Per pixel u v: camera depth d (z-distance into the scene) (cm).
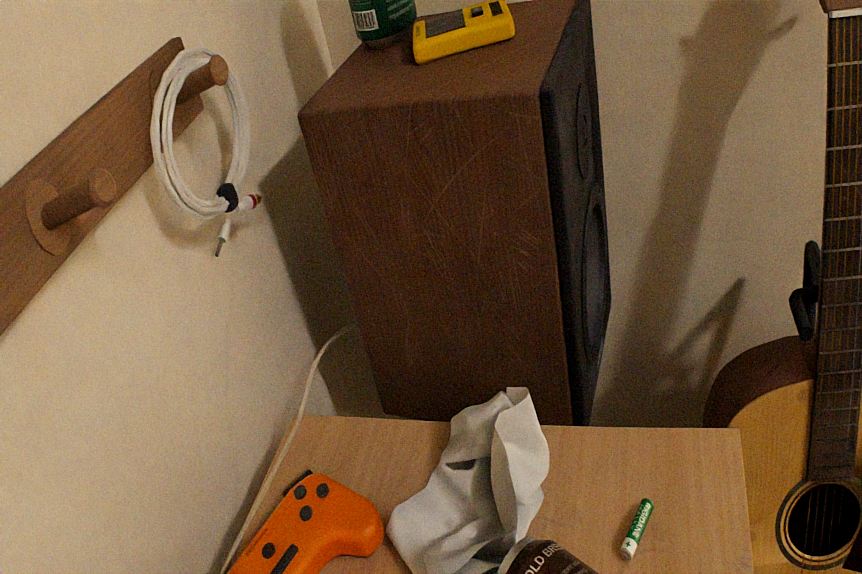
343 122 54.6
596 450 52.1
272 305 70.2
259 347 67.6
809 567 71.9
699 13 67.9
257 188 67.8
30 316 40.8
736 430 49.4
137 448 50.3
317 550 49.3
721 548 43.0
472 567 42.7
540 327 57.5
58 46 43.1
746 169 75.2
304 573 48.3
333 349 83.6
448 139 51.4
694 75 71.5
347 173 57.3
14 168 39.7
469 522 50.4
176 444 54.8
